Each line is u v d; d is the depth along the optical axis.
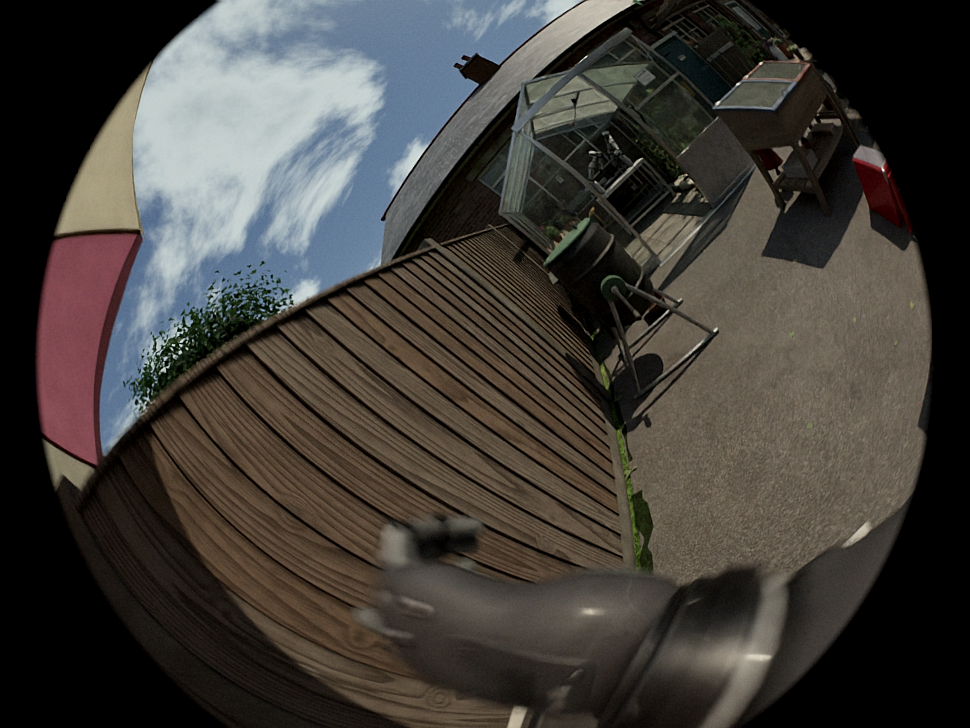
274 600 0.228
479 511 0.608
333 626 0.257
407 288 1.058
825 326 0.541
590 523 0.829
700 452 0.945
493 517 0.620
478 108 4.577
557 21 3.486
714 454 0.871
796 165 0.577
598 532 0.817
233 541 0.249
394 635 0.058
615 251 1.303
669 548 0.765
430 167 5.590
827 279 0.554
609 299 1.277
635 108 1.563
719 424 0.934
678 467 1.004
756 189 1.299
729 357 1.070
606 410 1.654
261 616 0.194
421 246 1.511
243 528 0.273
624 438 1.445
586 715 0.124
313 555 0.330
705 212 1.972
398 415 0.654
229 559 0.222
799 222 0.786
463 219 4.933
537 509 0.726
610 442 1.391
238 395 0.405
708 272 1.564
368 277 0.937
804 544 0.283
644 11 1.421
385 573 0.079
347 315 0.745
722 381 1.043
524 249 3.506
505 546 0.584
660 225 2.812
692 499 0.834
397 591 0.069
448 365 0.907
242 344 0.457
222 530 0.246
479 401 0.900
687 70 1.901
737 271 1.271
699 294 1.552
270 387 0.469
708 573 0.547
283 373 0.503
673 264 2.081
